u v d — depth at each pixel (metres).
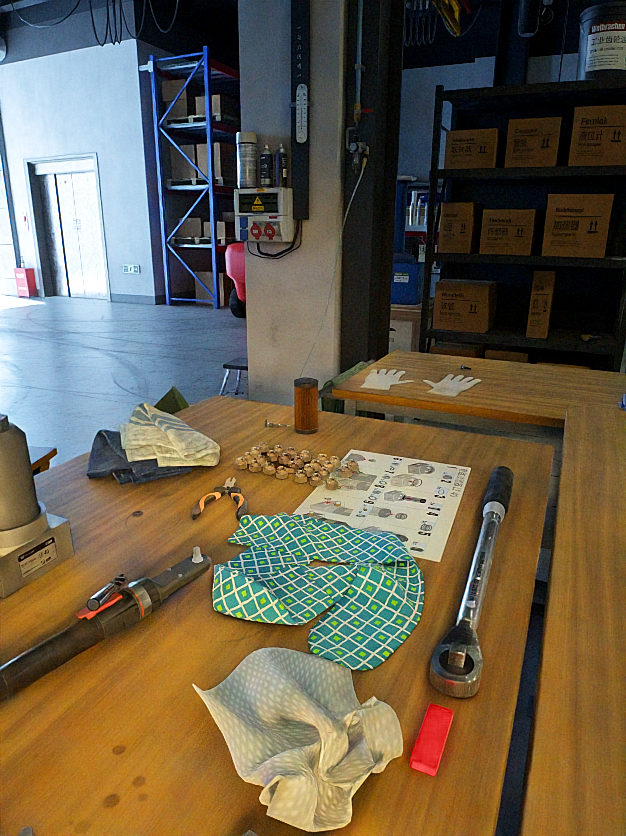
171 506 0.784
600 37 2.813
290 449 0.961
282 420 1.143
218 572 0.585
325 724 0.384
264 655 0.486
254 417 1.160
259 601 0.544
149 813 0.366
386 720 0.402
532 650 1.698
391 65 2.941
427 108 9.720
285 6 2.641
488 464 0.935
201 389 4.474
